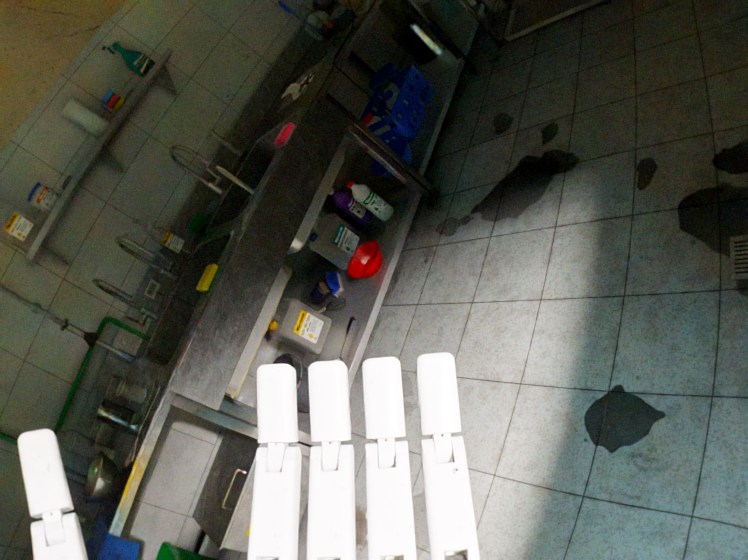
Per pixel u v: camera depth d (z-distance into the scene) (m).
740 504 0.757
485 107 2.350
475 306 1.705
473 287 1.763
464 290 1.792
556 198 1.663
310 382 0.164
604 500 1.002
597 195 1.518
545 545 1.047
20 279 1.615
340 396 0.160
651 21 1.686
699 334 1.025
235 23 2.333
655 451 0.970
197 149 2.179
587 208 1.527
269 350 2.365
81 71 1.799
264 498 0.143
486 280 1.730
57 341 1.703
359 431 1.815
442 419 0.155
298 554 1.677
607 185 1.503
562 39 2.134
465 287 1.796
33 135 1.662
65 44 1.744
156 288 1.986
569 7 2.228
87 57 1.814
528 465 1.220
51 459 0.126
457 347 1.668
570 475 1.111
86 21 1.804
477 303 1.705
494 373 1.485
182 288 1.921
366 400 0.160
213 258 2.006
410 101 2.396
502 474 1.266
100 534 1.201
